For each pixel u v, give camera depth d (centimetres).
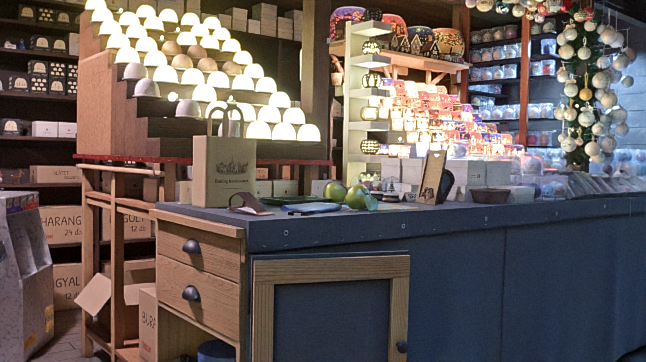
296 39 485.0
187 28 313.1
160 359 192.1
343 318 151.9
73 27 373.0
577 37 373.3
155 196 232.8
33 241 318.9
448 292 196.8
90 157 265.8
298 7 501.0
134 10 397.0
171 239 180.9
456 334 200.7
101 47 261.6
